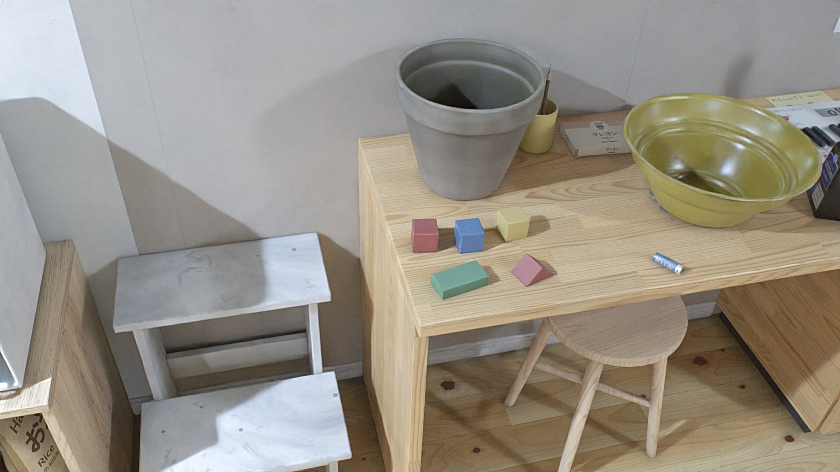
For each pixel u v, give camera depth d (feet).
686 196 3.886
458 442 5.868
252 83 4.383
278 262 4.949
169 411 5.010
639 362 4.746
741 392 6.337
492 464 5.730
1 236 3.843
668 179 3.847
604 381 6.375
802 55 5.261
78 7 3.868
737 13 4.897
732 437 5.991
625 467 5.751
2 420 4.275
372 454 5.759
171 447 4.803
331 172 4.926
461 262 3.946
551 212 4.292
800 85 5.439
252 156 4.701
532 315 3.759
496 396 6.217
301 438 4.891
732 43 5.045
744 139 4.464
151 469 4.679
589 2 4.580
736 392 6.335
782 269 4.027
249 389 5.172
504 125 3.850
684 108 4.535
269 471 4.734
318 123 4.664
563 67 4.839
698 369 6.510
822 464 5.828
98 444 4.704
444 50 4.366
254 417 5.000
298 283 4.808
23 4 3.795
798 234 4.223
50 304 4.324
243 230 5.056
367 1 4.231
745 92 5.354
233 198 4.870
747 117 4.463
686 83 5.170
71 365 4.336
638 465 5.768
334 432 4.935
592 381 4.994
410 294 3.758
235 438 4.872
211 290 4.732
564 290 3.816
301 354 5.784
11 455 4.349
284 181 4.882
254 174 4.791
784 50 5.193
